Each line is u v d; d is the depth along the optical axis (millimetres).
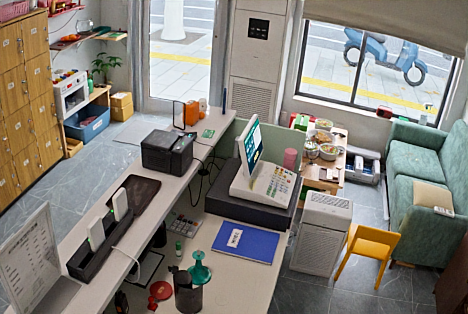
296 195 1758
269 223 1653
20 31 2220
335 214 2132
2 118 2280
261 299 1340
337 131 3249
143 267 1393
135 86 4044
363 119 3551
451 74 3096
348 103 3569
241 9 3008
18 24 2174
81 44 3526
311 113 3674
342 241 2208
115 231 1088
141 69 3974
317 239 2246
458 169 2734
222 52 3500
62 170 3118
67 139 3474
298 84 3614
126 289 1303
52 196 2803
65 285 943
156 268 1399
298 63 3449
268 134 1985
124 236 1149
